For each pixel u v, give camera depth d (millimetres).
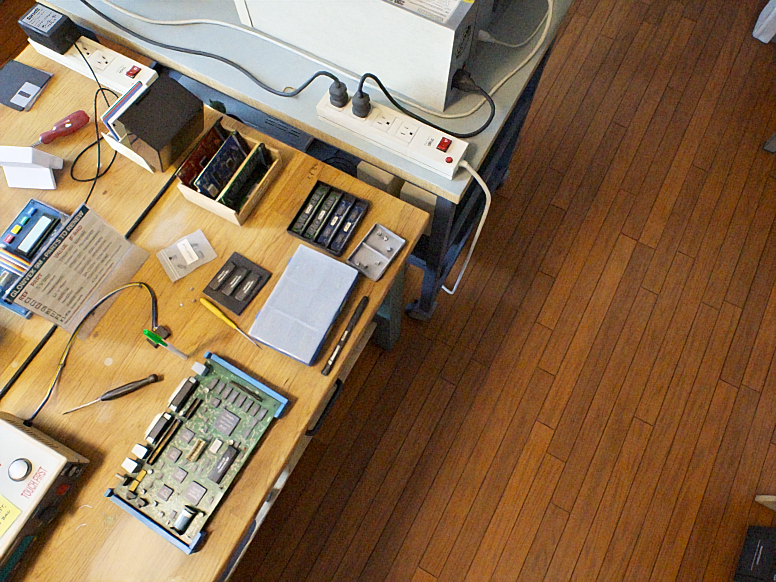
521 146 1865
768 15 1949
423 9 812
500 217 1775
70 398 818
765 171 1830
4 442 733
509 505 1473
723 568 1419
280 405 794
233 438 784
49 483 715
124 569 739
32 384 826
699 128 1889
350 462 1511
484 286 1690
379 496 1481
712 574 1414
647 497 1479
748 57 1995
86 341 849
